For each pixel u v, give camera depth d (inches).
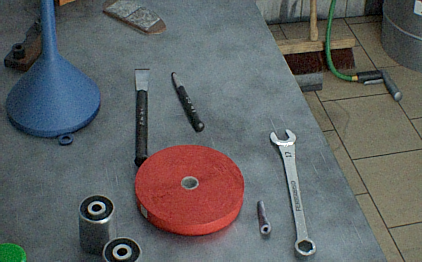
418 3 111.47
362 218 39.68
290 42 112.64
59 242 37.63
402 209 94.51
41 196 39.97
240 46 51.22
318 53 113.27
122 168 41.85
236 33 52.39
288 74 49.04
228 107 46.24
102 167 41.85
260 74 48.91
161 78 48.18
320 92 112.07
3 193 39.99
